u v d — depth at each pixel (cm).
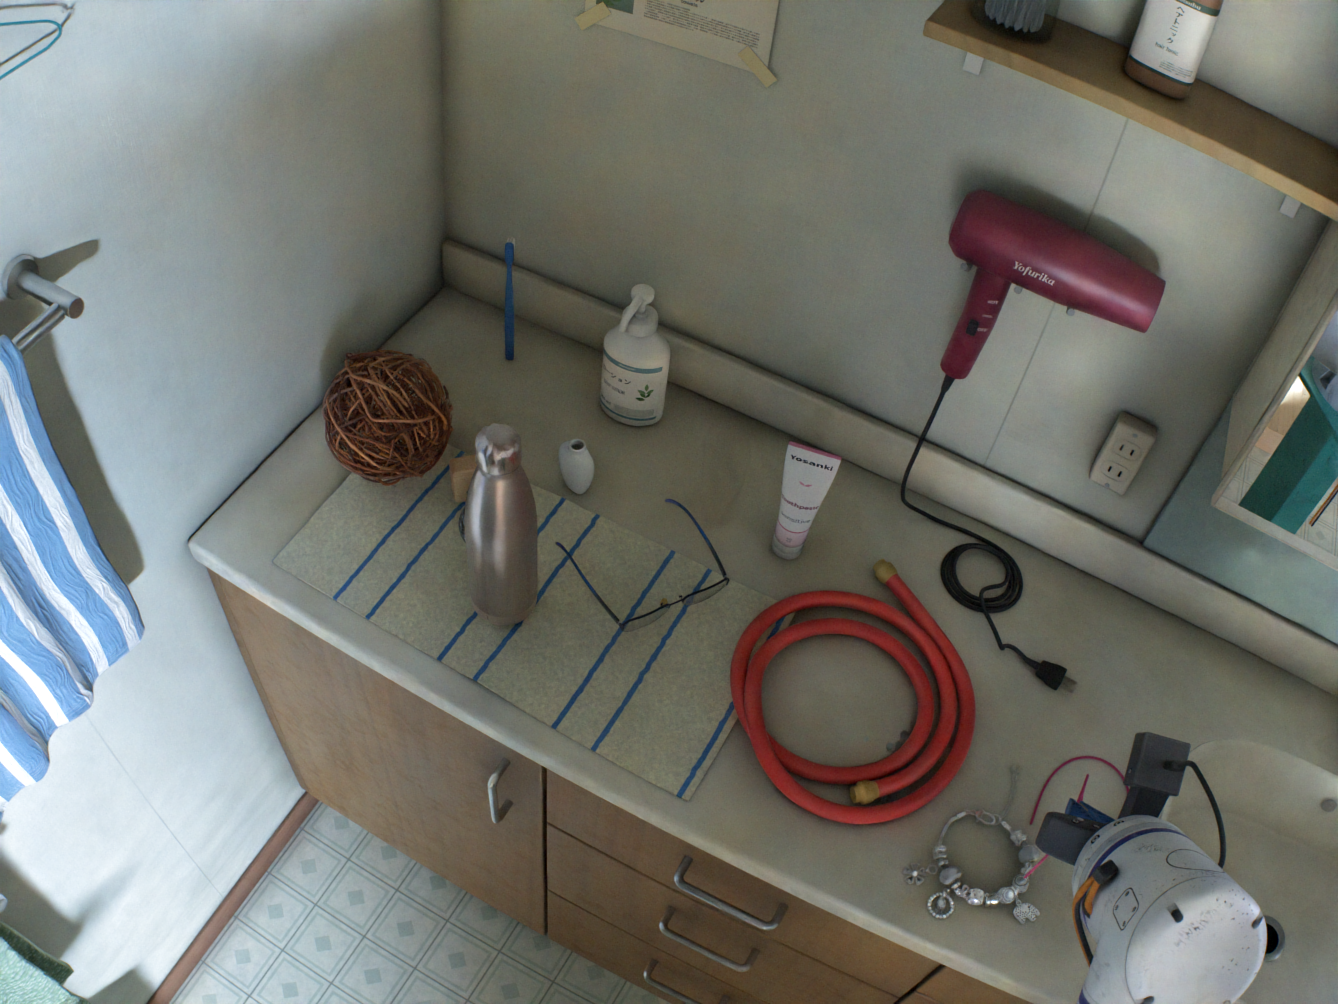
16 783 89.2
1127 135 88.5
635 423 132.1
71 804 112.4
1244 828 118.2
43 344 83.9
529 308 141.0
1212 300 94.9
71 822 113.5
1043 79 77.6
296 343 121.1
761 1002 133.6
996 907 98.1
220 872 154.9
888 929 96.8
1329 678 115.0
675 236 123.5
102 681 110.9
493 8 112.0
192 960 154.5
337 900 167.6
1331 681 115.1
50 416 88.4
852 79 98.8
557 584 116.8
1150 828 69.9
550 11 109.0
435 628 112.2
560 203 128.2
